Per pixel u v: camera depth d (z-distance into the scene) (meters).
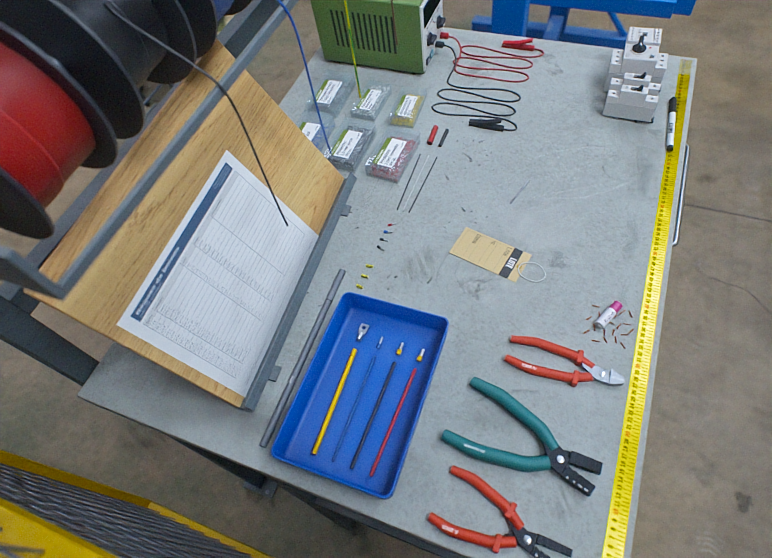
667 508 1.403
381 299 0.825
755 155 2.007
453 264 0.845
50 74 0.451
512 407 0.693
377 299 0.777
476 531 0.636
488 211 0.895
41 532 0.454
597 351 0.741
